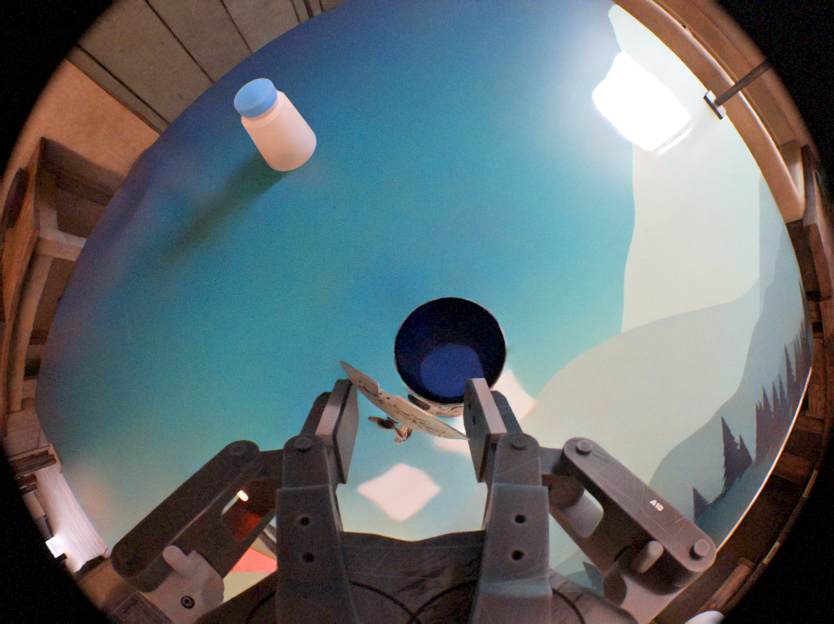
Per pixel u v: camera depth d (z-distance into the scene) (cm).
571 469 7.0
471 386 11.3
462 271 29.8
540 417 29.3
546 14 31.5
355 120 30.4
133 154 74.1
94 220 75.9
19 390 35.3
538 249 29.9
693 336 29.5
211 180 30.3
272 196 30.1
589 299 29.7
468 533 5.4
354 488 29.0
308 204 30.1
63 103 28.0
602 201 30.1
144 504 28.6
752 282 29.8
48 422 28.8
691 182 30.3
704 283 29.8
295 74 30.8
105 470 28.7
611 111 30.6
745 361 29.3
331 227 30.0
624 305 29.7
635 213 30.1
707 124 30.9
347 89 30.6
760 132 27.0
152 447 29.0
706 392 29.2
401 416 9.7
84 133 45.4
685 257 29.9
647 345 29.5
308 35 31.1
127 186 30.4
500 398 11.1
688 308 29.7
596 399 29.3
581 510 7.2
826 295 23.7
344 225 30.0
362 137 30.4
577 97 30.7
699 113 31.0
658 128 30.6
